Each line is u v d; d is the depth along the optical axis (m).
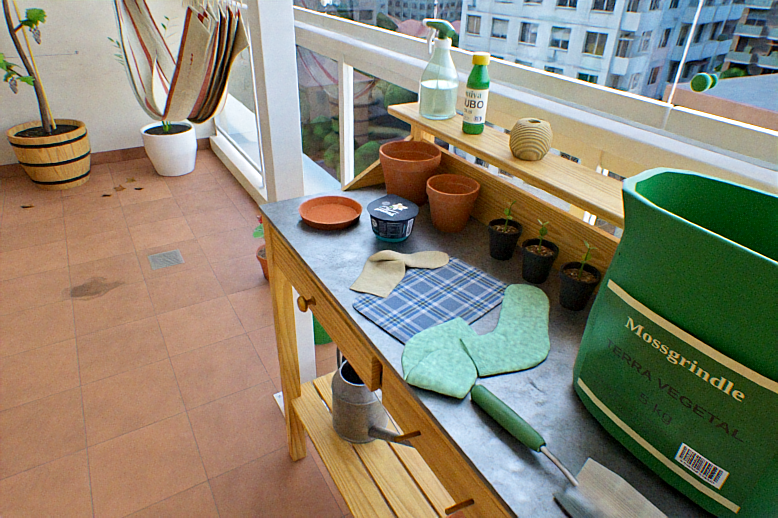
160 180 3.363
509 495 0.545
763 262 0.409
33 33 2.848
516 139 0.884
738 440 0.467
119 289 2.294
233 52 1.605
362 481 1.208
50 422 1.651
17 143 2.963
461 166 1.115
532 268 0.881
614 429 0.598
